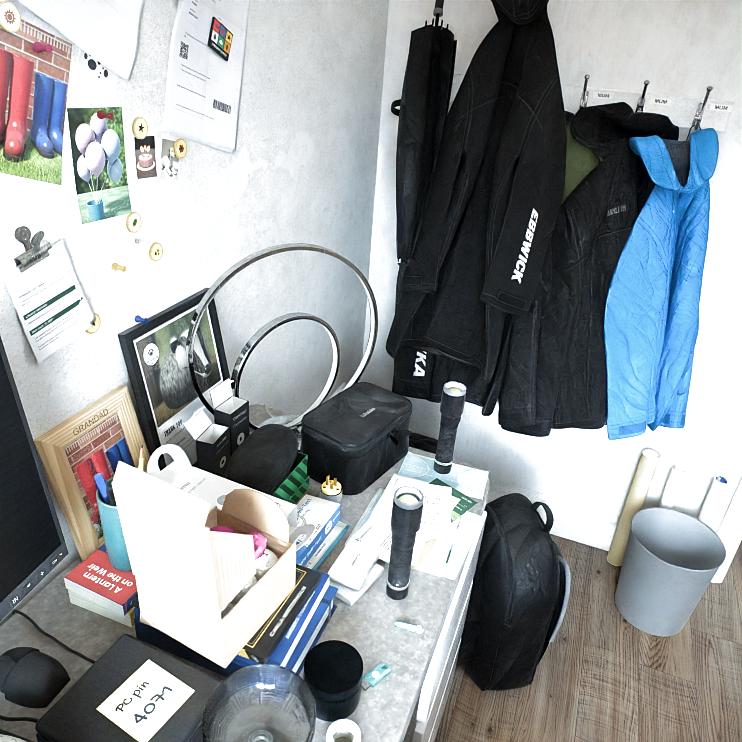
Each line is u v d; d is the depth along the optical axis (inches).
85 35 32.16
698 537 75.55
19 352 33.09
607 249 62.84
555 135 61.02
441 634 42.28
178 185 41.90
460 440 88.25
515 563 60.00
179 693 28.84
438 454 49.47
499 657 62.92
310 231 62.95
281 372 64.24
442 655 43.75
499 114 62.50
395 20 68.65
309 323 68.05
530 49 59.43
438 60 61.54
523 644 62.43
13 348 32.67
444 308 64.46
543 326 65.01
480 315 65.32
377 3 65.38
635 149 61.24
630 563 73.55
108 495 33.96
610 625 75.17
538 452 84.53
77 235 34.94
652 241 62.71
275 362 62.37
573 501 85.73
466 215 63.76
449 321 64.88
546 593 59.68
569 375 67.36
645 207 62.22
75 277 35.22
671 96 61.80
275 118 51.71
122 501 27.93
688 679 69.41
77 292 35.58
